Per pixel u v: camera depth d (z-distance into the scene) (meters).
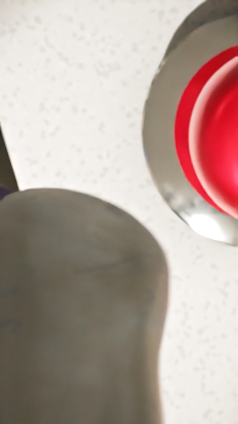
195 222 0.306
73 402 0.065
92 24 0.315
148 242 0.075
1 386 0.065
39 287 0.070
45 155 0.318
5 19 0.316
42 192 0.076
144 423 0.066
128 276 0.072
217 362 0.320
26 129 0.318
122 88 0.316
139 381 0.068
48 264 0.071
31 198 0.075
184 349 0.321
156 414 0.068
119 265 0.072
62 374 0.066
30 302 0.069
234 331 0.320
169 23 0.314
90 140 0.317
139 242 0.074
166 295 0.073
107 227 0.075
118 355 0.069
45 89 0.317
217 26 0.301
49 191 0.076
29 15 0.315
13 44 0.316
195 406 0.322
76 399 0.065
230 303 0.319
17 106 0.317
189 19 0.313
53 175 0.318
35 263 0.071
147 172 0.317
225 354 0.320
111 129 0.317
